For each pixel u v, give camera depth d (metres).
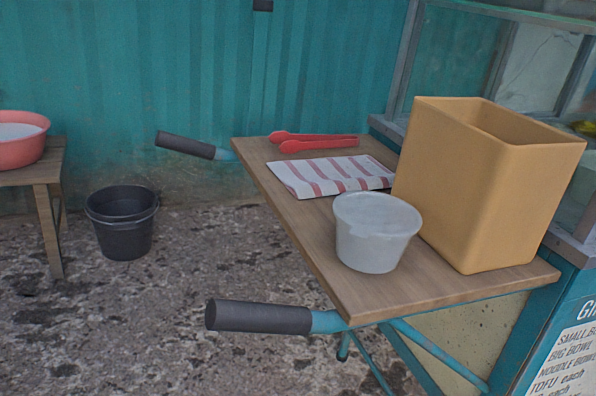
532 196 0.584
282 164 0.873
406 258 0.641
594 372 0.892
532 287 0.675
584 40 1.201
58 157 1.651
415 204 0.703
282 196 0.770
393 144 1.043
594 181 0.865
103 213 1.932
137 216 1.761
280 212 0.722
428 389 0.998
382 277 0.595
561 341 0.754
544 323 0.700
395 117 1.085
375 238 0.681
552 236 0.668
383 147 1.048
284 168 0.858
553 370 0.807
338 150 0.997
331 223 0.706
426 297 0.567
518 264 0.657
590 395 0.956
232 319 0.471
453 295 0.579
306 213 0.726
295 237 0.667
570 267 0.650
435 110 0.638
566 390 0.885
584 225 0.641
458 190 0.609
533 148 0.537
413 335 0.630
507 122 0.688
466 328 0.876
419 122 0.675
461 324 0.889
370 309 0.535
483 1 0.833
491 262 0.626
